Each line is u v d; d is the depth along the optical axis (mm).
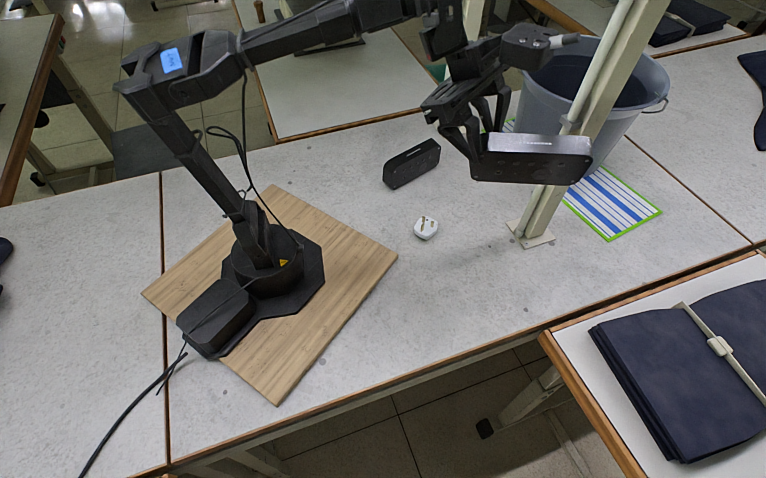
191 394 655
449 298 763
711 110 1135
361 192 940
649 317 690
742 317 690
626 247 836
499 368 1427
